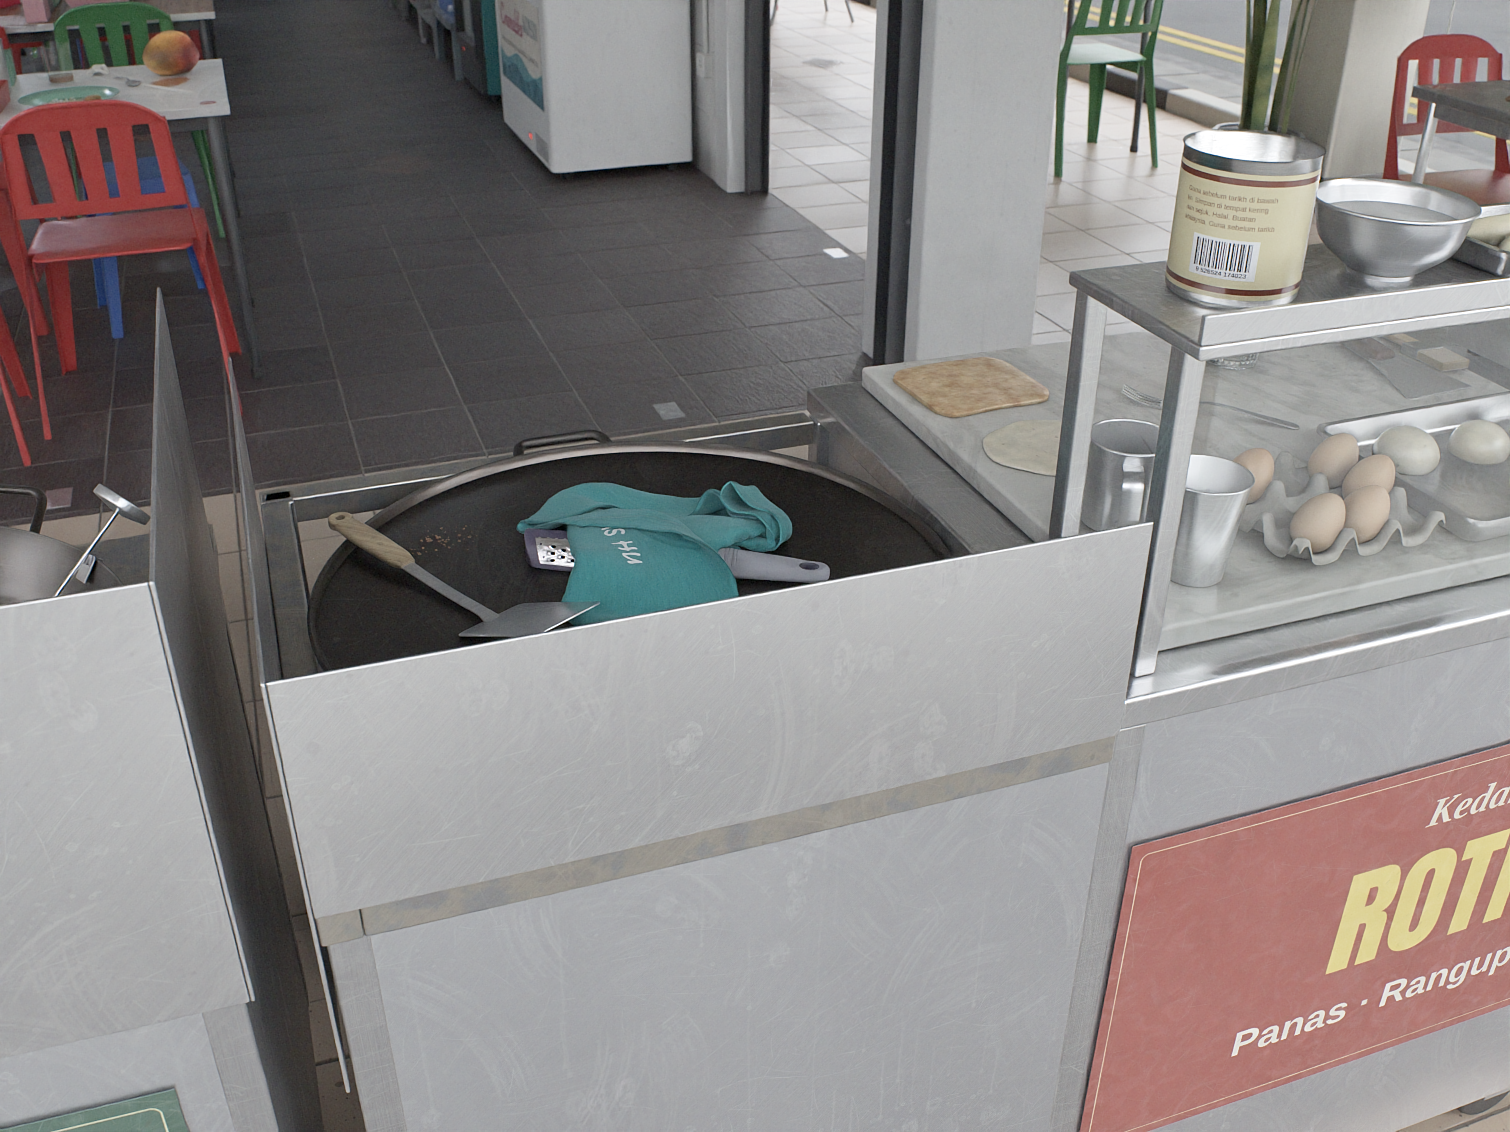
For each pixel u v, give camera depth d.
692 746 0.984
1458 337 1.758
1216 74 7.862
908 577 0.978
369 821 0.922
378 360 4.069
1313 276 1.115
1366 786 1.279
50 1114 0.958
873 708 1.024
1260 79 5.190
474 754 0.926
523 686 0.914
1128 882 1.225
